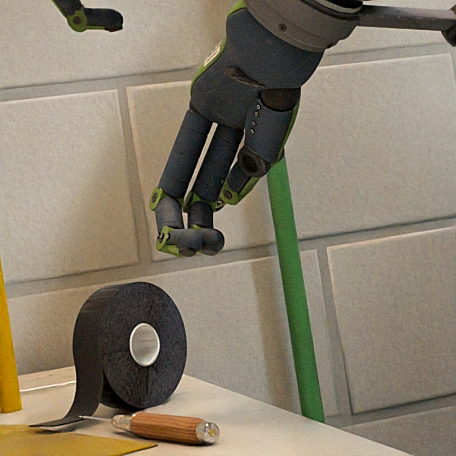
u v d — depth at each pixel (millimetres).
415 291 1233
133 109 1159
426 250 1239
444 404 1238
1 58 1127
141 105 1162
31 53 1135
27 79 1133
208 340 1170
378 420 1217
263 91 595
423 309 1234
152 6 1171
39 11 1139
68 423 663
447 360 1239
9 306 1118
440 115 1252
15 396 805
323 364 1202
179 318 751
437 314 1239
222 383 1172
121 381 701
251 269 1186
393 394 1220
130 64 1162
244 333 1181
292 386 1192
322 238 1210
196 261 1171
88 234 1142
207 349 1169
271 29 546
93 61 1152
